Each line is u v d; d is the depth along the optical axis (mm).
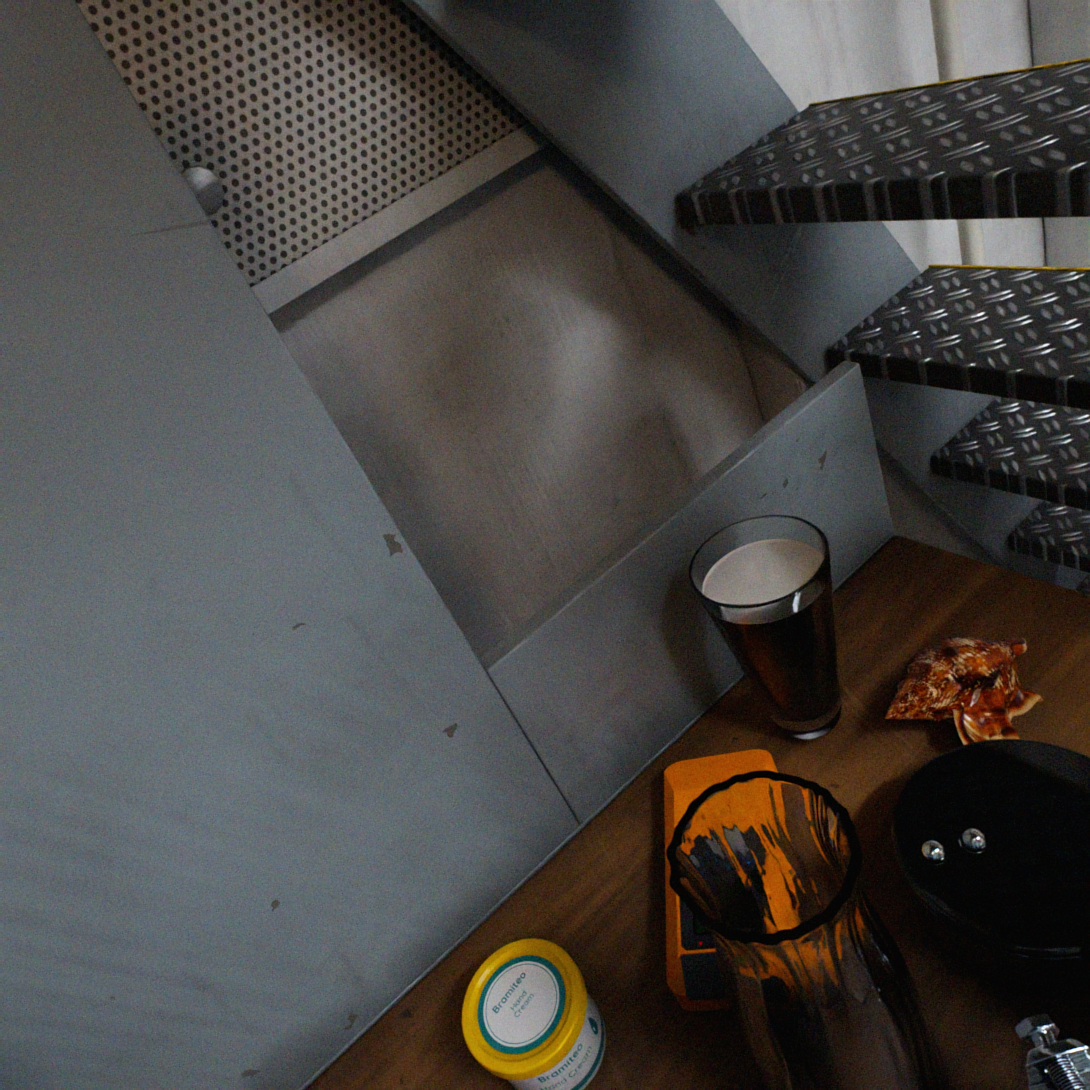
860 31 874
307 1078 522
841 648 619
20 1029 414
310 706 448
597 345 811
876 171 566
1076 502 892
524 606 855
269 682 432
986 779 451
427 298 705
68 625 372
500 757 531
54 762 386
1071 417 969
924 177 526
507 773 538
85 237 334
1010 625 577
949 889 416
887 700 569
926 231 1020
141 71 530
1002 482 953
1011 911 397
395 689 474
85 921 416
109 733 396
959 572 631
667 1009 471
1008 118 546
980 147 527
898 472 1131
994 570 619
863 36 878
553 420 809
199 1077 479
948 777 460
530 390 785
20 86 310
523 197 726
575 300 783
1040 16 996
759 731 591
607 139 660
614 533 892
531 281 753
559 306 776
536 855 574
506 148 670
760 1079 427
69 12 312
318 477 414
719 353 898
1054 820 421
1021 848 417
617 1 631
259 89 567
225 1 543
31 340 335
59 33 312
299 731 449
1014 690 515
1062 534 1132
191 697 412
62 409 347
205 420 378
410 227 647
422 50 617
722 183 680
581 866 564
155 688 401
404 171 635
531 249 744
